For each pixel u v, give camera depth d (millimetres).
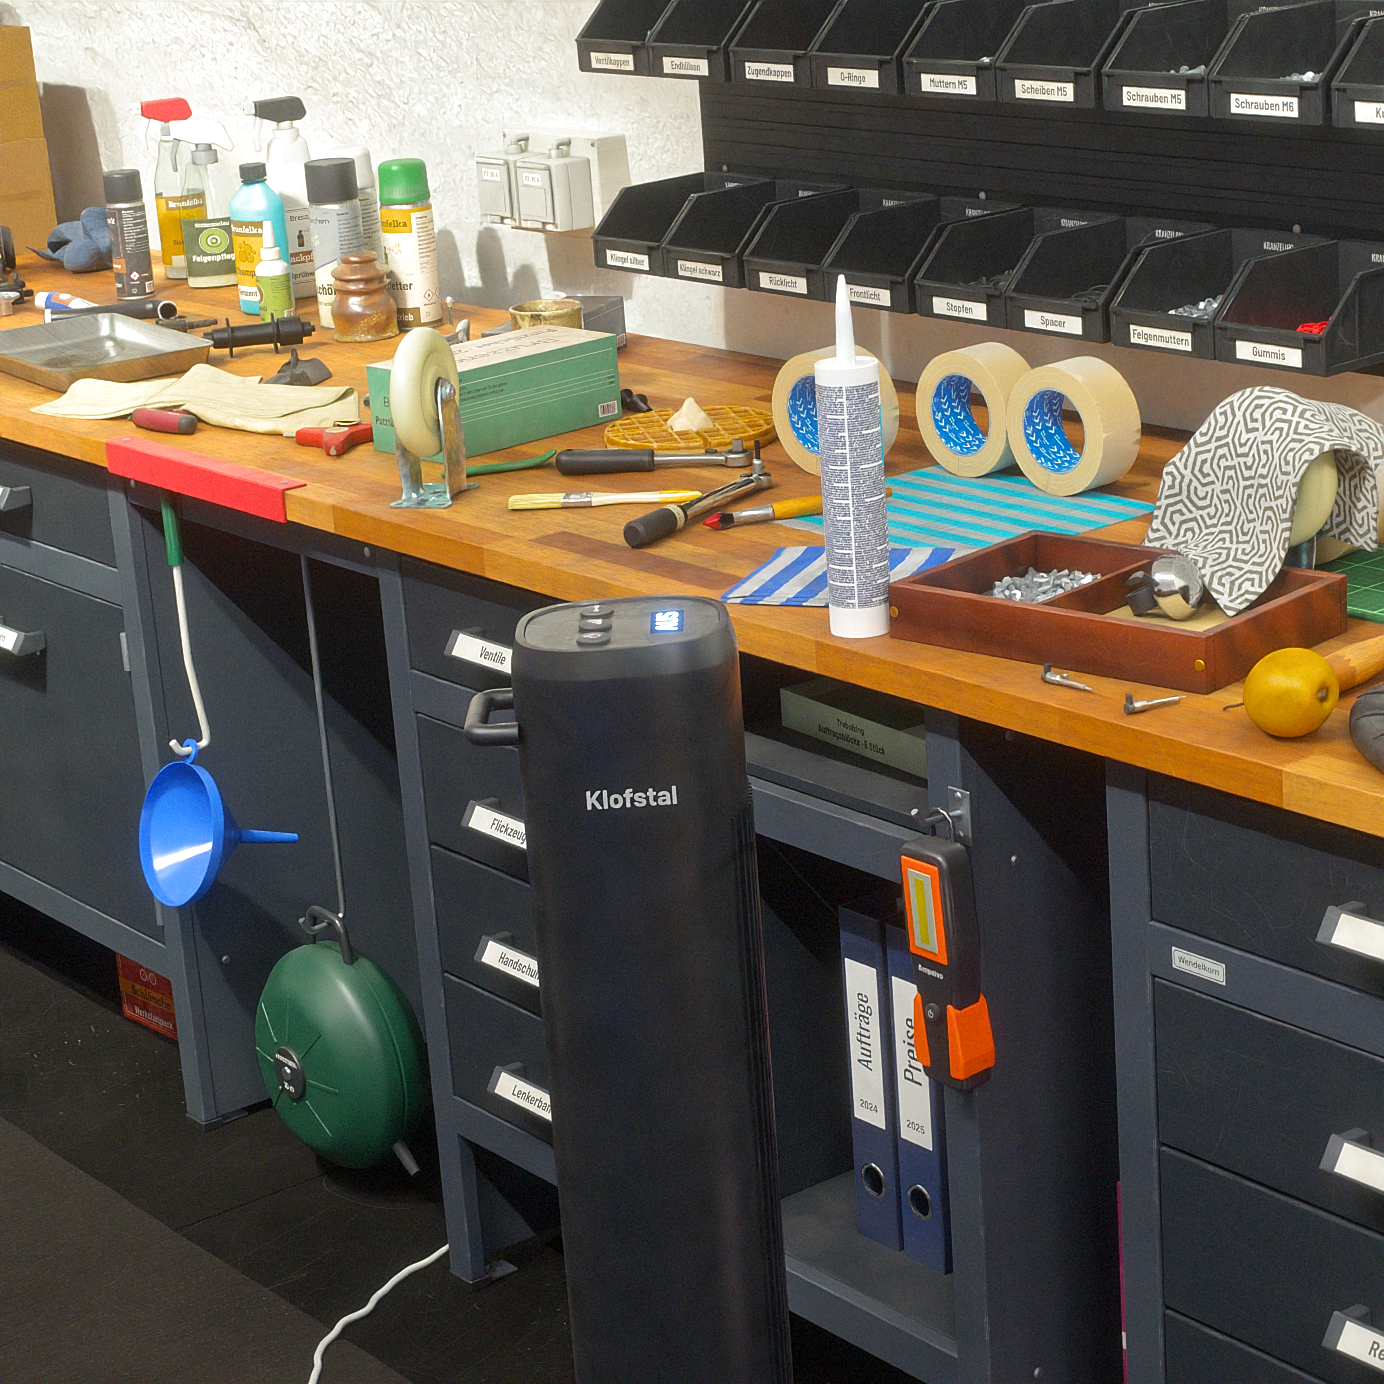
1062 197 3199
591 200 3885
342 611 3739
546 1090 3066
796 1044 2966
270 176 4207
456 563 2956
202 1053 3737
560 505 3025
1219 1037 2335
